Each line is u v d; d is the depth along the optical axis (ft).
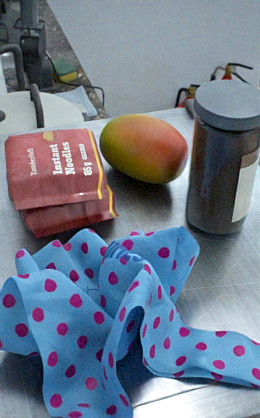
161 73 9.331
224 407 1.756
